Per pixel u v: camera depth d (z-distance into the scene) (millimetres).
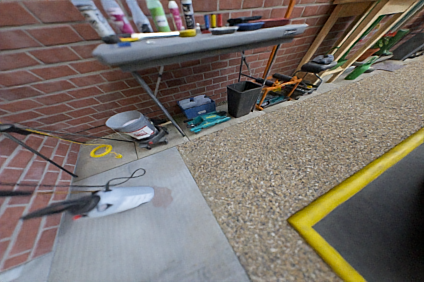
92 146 1018
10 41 476
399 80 1495
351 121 1023
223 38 427
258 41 502
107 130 1067
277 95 1324
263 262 469
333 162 757
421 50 2242
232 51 507
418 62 1885
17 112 683
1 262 423
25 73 566
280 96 1280
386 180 652
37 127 798
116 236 561
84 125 929
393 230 505
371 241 487
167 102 1082
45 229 559
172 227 570
